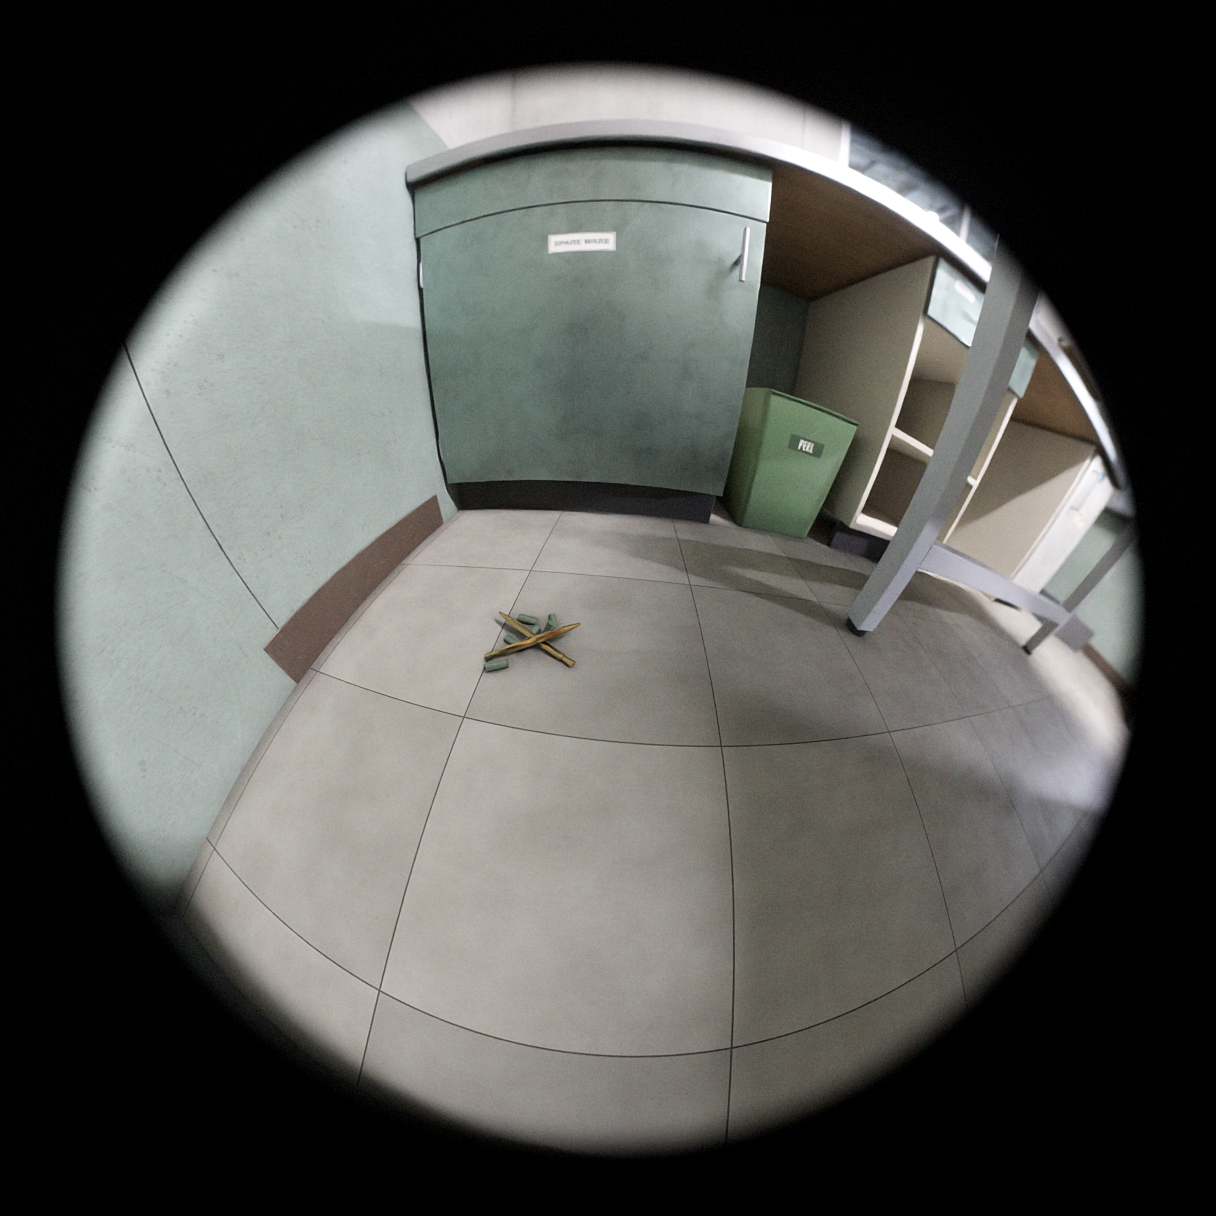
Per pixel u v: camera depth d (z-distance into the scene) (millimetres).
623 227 233
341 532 357
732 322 339
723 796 232
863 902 120
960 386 127
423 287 298
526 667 349
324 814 171
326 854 142
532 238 250
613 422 520
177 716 95
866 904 117
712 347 383
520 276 307
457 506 735
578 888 170
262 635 223
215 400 94
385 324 283
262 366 130
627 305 347
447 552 559
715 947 124
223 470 134
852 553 686
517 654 363
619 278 309
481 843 192
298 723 238
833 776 230
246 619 198
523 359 433
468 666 343
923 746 230
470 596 449
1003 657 341
